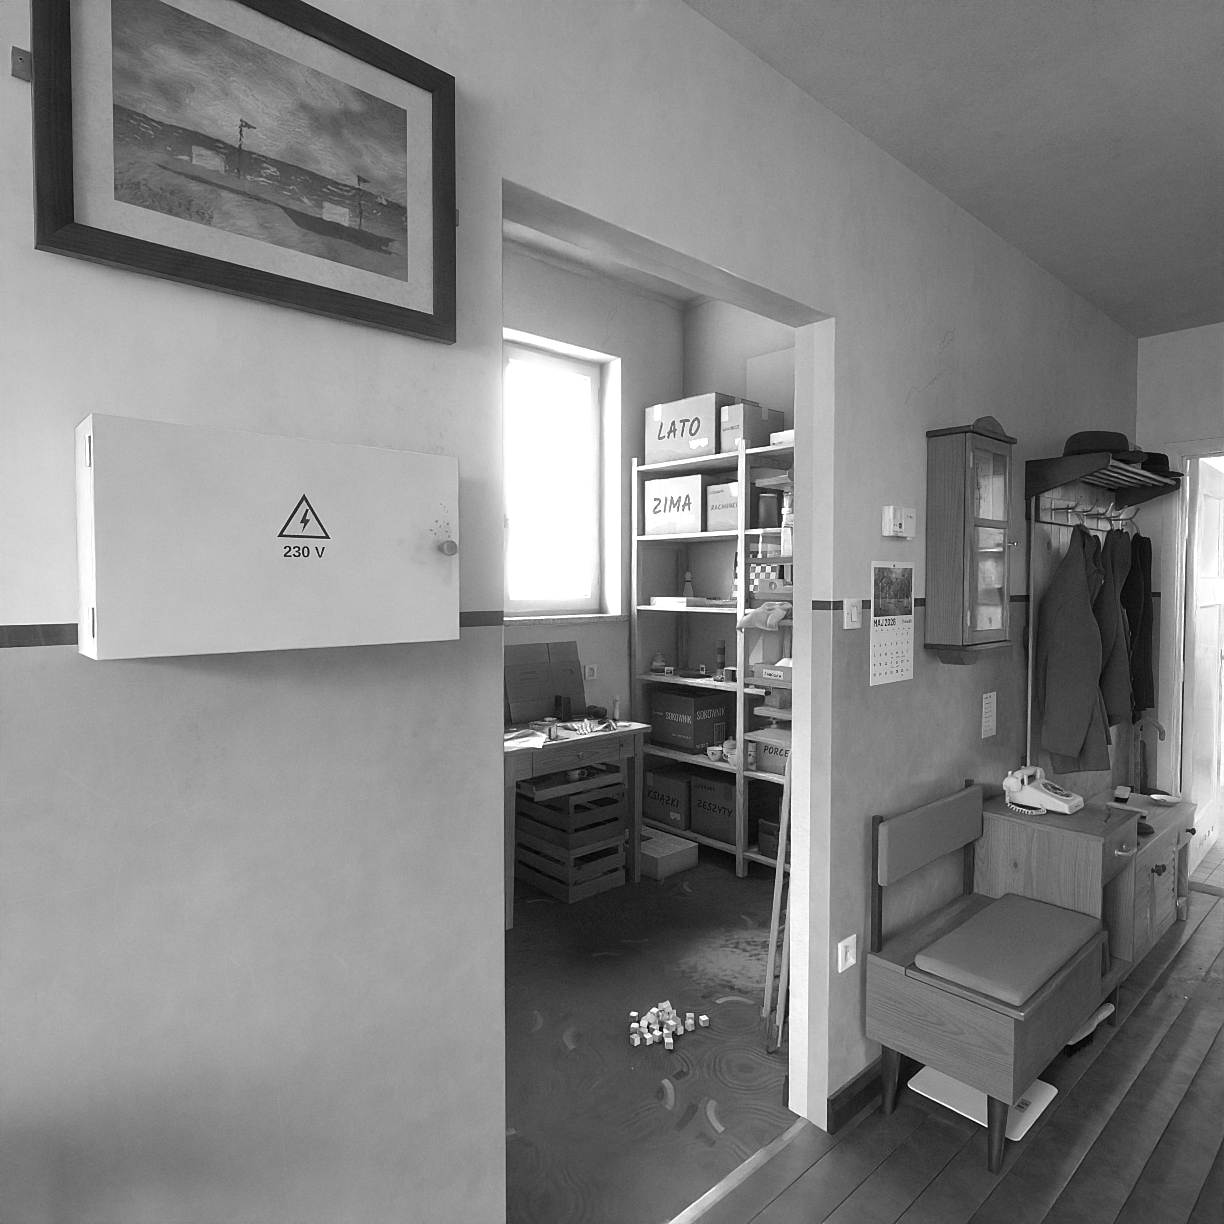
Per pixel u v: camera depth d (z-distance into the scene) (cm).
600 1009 258.3
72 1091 90.5
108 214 88.8
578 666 401.4
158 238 92.2
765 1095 215.1
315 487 96.3
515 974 281.3
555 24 133.8
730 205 166.2
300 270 103.5
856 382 201.9
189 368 96.9
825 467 197.2
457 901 124.8
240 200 98.2
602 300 411.3
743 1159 191.3
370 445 113.2
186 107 93.9
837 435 196.4
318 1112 110.3
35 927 87.7
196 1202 99.7
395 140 112.1
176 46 93.0
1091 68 175.0
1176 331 358.9
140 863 94.6
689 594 442.7
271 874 105.1
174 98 93.0
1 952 85.7
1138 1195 179.9
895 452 216.4
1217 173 219.9
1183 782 371.2
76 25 86.3
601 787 375.1
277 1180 106.6
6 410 84.9
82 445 84.8
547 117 133.1
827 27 162.2
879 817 207.4
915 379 223.2
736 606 381.7
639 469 420.7
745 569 369.3
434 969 122.3
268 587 92.8
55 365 87.8
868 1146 195.7
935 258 229.7
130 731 93.6
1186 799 370.5
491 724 128.4
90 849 91.1
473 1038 127.5
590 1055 233.3
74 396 89.0
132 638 83.5
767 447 357.5
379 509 102.1
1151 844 276.2
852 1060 208.7
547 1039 241.4
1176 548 360.0
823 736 199.3
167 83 92.4
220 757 100.5
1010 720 276.2
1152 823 297.8
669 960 291.8
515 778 317.4
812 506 200.3
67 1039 90.0
